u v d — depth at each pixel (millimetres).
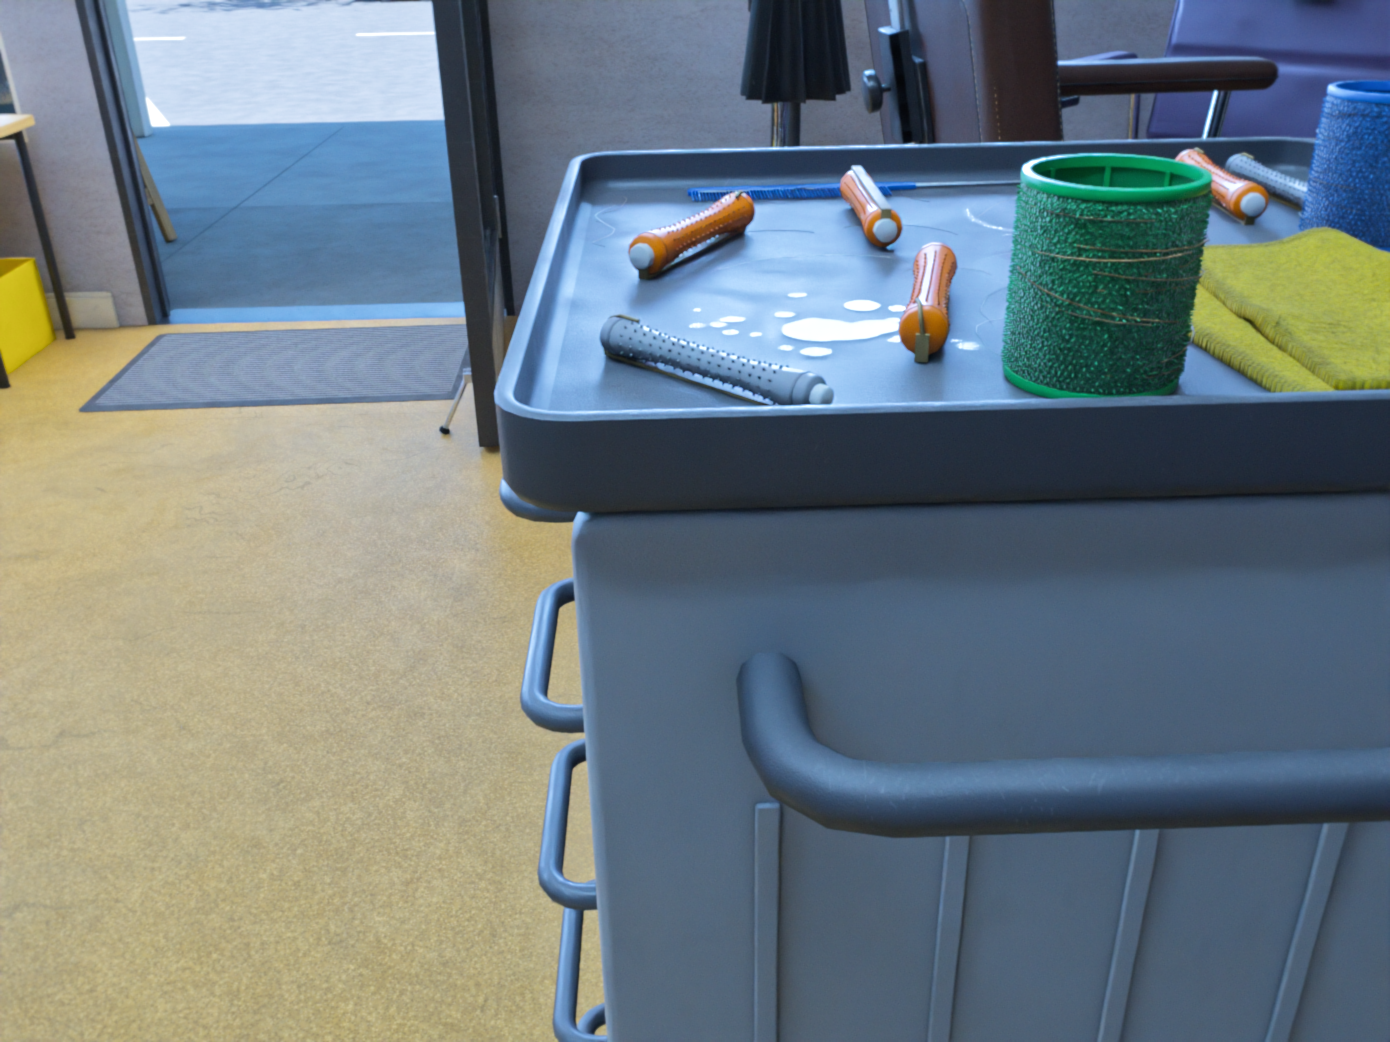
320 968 1241
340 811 1453
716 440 324
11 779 1516
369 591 1913
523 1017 1183
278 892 1337
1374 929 417
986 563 348
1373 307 431
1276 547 349
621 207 612
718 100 2929
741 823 387
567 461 326
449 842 1403
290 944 1270
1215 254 492
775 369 365
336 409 2594
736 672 362
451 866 1368
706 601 351
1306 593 356
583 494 330
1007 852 396
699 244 526
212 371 2796
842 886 400
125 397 2658
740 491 331
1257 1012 433
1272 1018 432
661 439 323
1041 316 367
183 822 1441
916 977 420
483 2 2817
